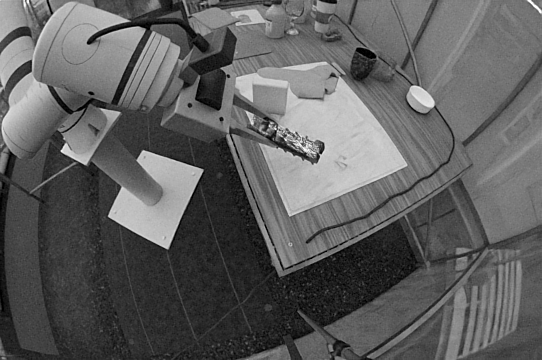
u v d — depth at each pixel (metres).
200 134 0.274
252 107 0.339
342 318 0.973
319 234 0.406
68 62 0.111
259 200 0.429
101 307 0.891
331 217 0.421
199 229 1.139
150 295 0.968
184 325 0.921
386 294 1.023
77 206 1.135
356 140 0.499
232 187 1.250
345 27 0.783
